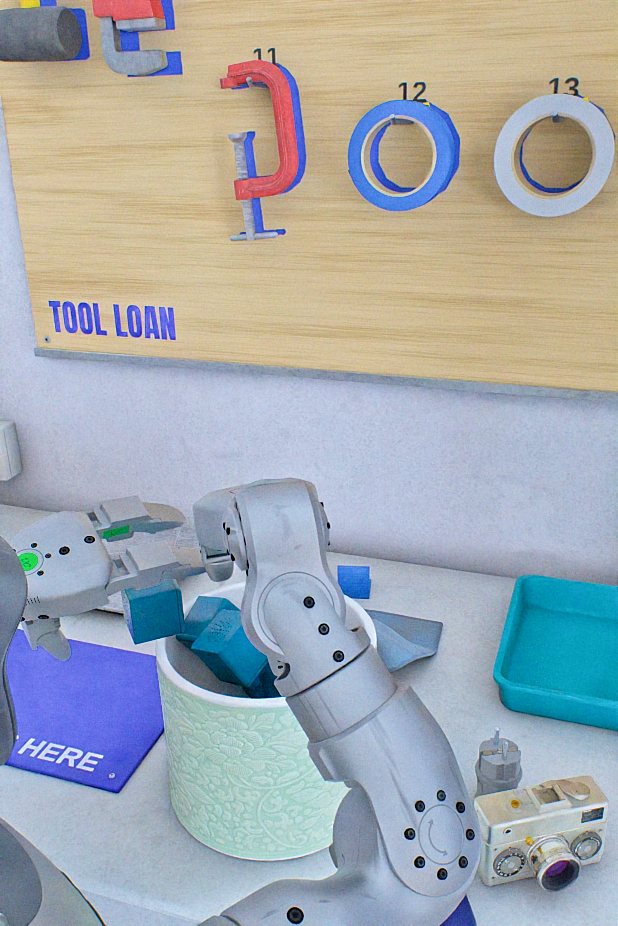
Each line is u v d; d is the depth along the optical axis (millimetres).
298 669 473
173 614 749
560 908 685
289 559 485
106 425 1287
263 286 1104
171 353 1185
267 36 990
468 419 1100
